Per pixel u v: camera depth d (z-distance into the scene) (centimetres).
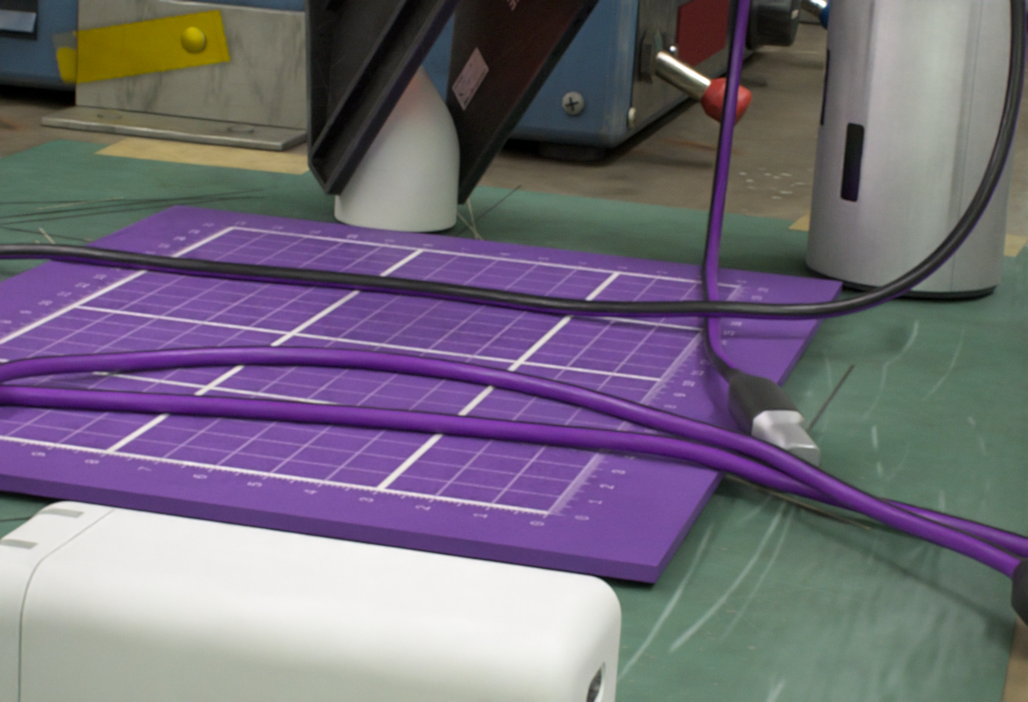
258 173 76.3
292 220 67.5
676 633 40.2
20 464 44.9
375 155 68.0
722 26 96.2
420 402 50.7
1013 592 40.8
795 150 87.5
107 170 75.1
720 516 46.3
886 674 39.1
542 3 67.3
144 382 50.8
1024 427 53.8
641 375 54.0
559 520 43.9
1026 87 107.9
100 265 60.7
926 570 44.1
